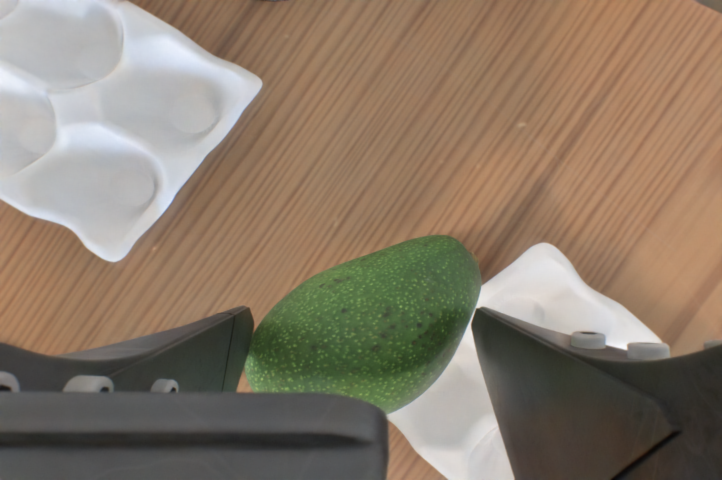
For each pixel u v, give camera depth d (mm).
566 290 207
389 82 228
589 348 92
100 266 239
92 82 220
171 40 198
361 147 230
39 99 218
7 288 242
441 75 227
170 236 237
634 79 223
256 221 235
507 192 229
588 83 224
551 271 200
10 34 206
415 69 227
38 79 208
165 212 236
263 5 228
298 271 235
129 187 232
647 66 222
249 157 233
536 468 105
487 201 229
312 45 228
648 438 65
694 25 221
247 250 236
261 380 142
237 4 229
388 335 135
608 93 224
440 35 226
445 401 226
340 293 142
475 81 226
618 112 224
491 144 228
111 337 241
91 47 229
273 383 139
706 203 225
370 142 230
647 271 228
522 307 228
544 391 99
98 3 206
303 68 229
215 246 236
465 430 209
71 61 227
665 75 222
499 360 127
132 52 202
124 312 240
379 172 231
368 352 133
